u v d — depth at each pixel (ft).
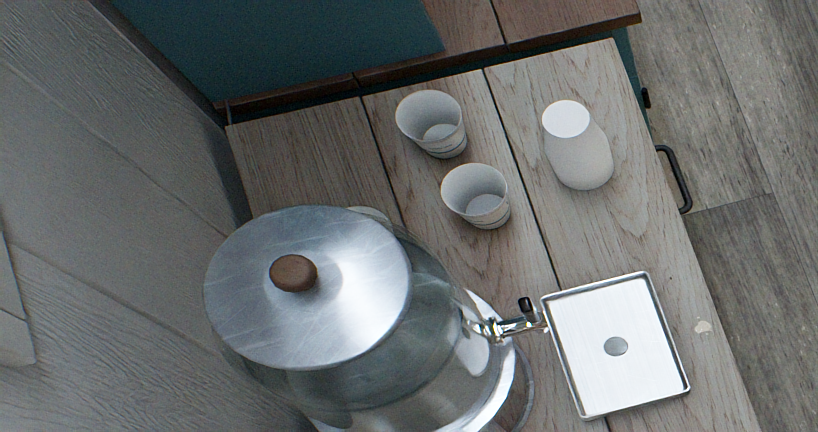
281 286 3.823
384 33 5.576
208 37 5.301
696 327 5.514
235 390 4.883
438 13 5.876
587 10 5.881
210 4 5.103
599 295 5.535
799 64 8.901
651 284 5.492
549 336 5.506
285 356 3.907
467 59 5.885
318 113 5.756
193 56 5.399
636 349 5.476
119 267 4.247
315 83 5.793
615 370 5.453
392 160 5.704
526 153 5.712
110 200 4.390
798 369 8.367
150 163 4.911
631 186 5.674
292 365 3.905
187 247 4.953
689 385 5.385
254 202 5.653
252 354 3.913
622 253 5.597
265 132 5.733
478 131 5.738
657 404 5.431
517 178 5.684
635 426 5.407
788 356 8.389
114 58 4.981
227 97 5.749
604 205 5.652
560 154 5.338
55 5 4.608
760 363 8.377
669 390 5.431
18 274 3.565
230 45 5.388
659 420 5.414
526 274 5.575
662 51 8.926
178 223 4.958
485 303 5.028
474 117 5.755
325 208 4.028
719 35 8.955
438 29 5.857
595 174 5.532
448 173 5.399
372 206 5.649
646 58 8.913
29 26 4.309
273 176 5.683
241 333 3.922
